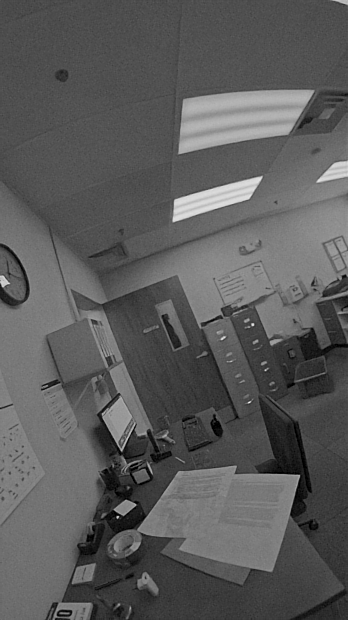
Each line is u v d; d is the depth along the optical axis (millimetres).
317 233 3992
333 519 912
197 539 550
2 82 649
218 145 1725
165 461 1158
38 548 453
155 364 2908
